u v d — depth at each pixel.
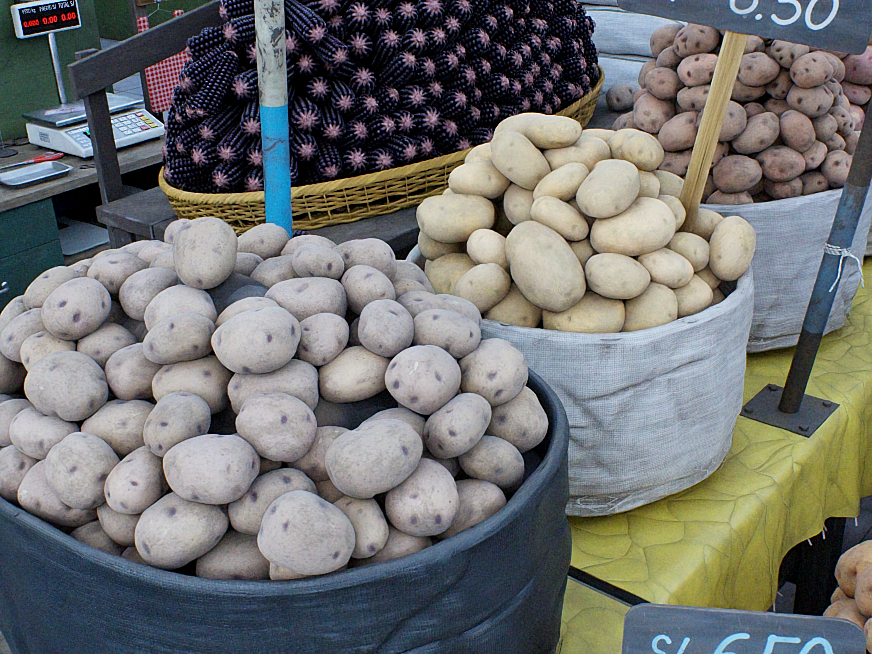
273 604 0.884
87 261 1.334
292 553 0.860
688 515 1.476
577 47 2.173
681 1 1.343
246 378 0.978
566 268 1.324
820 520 1.692
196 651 0.910
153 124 3.603
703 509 1.487
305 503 0.865
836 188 1.840
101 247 3.471
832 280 1.556
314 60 1.747
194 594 0.884
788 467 1.582
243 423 0.923
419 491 0.917
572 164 1.396
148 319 1.057
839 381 1.790
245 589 0.878
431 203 1.438
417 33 1.801
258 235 1.195
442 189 1.921
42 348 1.069
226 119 1.722
